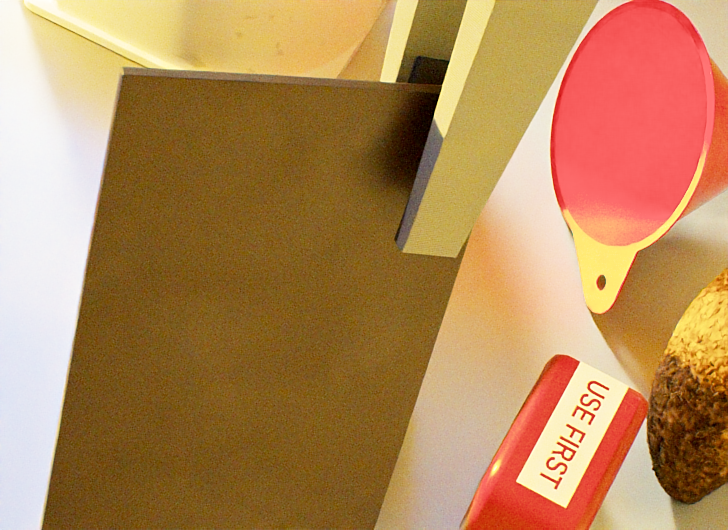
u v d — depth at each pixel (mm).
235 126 347
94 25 782
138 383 382
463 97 341
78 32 785
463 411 725
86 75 777
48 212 742
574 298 759
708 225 787
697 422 691
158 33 767
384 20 815
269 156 353
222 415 393
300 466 408
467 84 340
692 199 721
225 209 359
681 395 694
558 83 812
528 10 336
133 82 336
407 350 394
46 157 754
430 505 703
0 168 748
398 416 405
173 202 355
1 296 720
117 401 384
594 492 629
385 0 814
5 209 739
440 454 715
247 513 414
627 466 724
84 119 766
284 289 375
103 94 774
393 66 361
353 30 788
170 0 747
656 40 761
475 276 757
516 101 347
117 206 353
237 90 342
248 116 346
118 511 405
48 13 784
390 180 364
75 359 374
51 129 761
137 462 396
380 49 807
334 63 792
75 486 397
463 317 746
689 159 785
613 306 760
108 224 355
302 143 353
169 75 337
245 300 375
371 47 806
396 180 364
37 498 681
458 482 710
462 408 726
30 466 687
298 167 357
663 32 753
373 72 800
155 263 363
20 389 702
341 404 399
